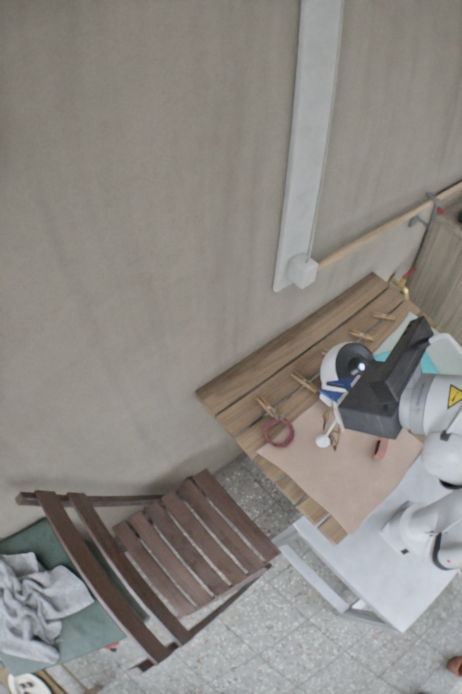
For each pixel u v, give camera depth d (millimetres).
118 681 758
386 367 361
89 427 642
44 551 672
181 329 642
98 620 572
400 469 696
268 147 482
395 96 568
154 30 255
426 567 649
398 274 1324
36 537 693
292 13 316
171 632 483
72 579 618
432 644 814
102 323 504
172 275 539
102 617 580
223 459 1348
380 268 1130
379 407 403
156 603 544
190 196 460
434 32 471
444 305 1338
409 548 639
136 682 768
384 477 687
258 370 859
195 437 1013
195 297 610
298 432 760
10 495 594
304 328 940
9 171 272
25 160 277
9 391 449
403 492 796
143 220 436
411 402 374
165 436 882
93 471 761
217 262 587
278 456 726
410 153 766
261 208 567
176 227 481
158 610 526
